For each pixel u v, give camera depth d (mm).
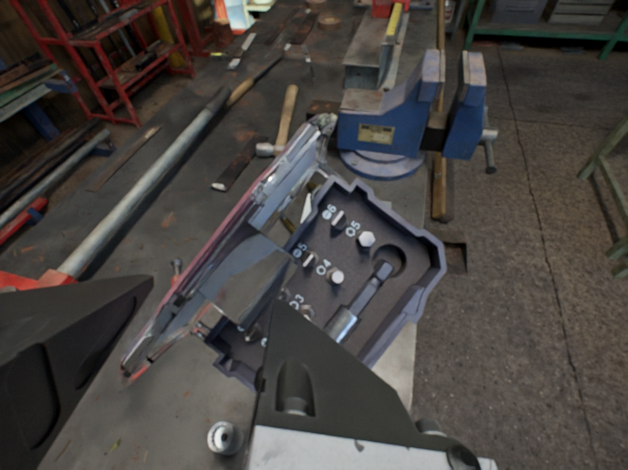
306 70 977
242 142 747
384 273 145
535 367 1210
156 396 401
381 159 631
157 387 408
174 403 395
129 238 572
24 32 1980
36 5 2016
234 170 672
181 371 419
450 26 3151
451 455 51
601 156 1705
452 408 1135
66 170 1980
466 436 1080
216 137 766
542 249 1552
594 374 1185
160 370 421
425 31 1135
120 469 355
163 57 2502
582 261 1498
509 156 2014
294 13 1311
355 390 67
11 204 1788
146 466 355
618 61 2769
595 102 2369
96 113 2466
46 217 616
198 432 374
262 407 56
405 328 443
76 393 76
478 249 1569
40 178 1914
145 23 2861
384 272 145
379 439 54
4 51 1809
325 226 148
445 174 1808
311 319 146
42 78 1832
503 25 2847
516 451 1047
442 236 1538
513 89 2544
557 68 2737
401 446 54
